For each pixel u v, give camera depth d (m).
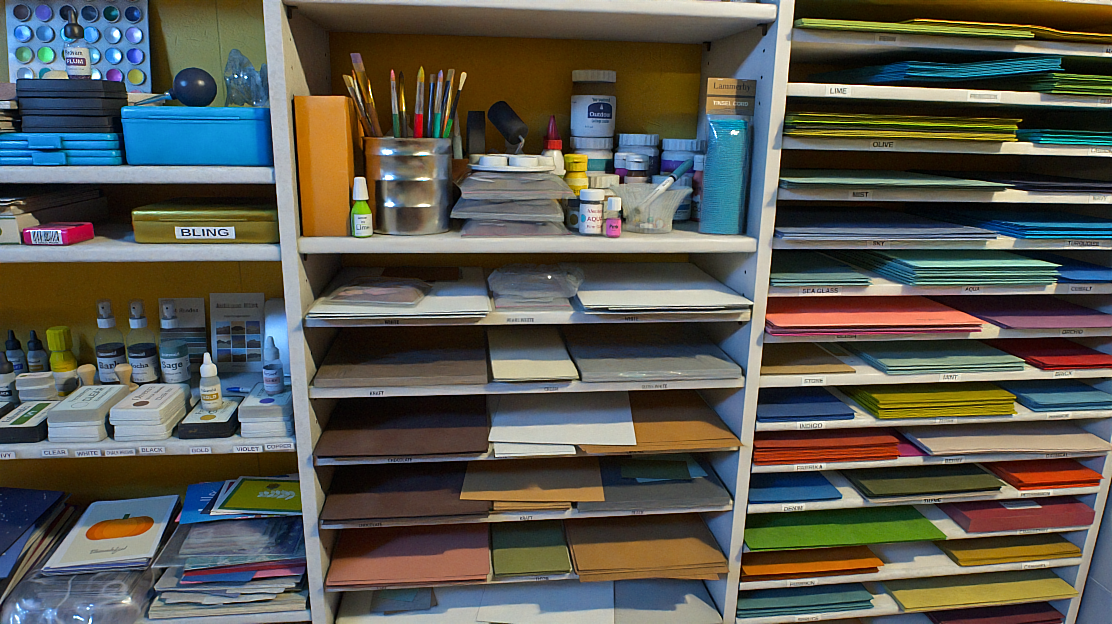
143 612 0.974
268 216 0.860
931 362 1.015
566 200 0.995
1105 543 1.116
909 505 1.141
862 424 1.010
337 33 1.069
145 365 1.055
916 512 1.120
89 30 1.008
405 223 0.886
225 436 0.919
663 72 1.142
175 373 1.058
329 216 0.869
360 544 1.056
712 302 0.930
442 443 0.955
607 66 1.130
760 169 0.917
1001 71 0.909
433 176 0.887
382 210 0.887
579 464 1.099
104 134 0.815
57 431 0.891
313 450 0.932
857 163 1.220
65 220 0.930
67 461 1.186
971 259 1.002
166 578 0.984
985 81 1.031
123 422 0.901
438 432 0.989
